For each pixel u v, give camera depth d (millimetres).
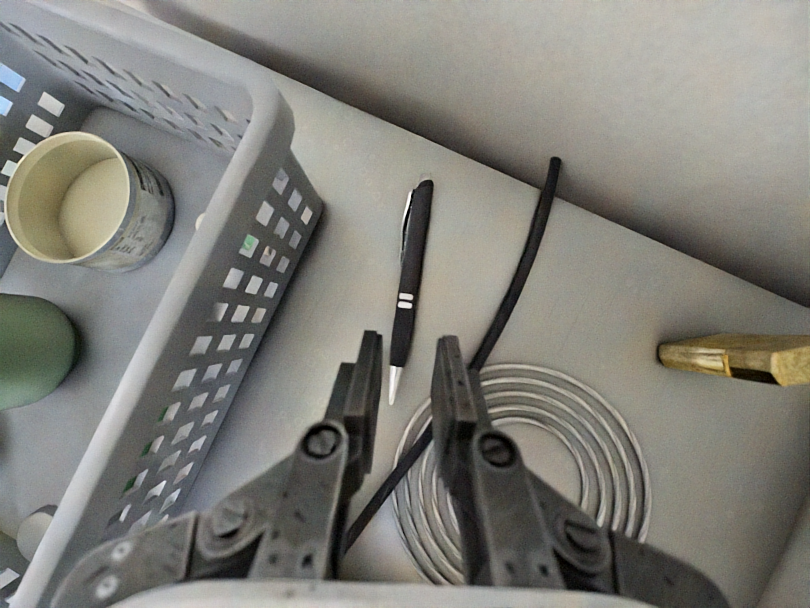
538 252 176
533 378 171
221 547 56
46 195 184
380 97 206
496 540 56
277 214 141
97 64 145
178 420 136
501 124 175
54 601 51
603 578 59
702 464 161
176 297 100
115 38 115
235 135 153
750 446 160
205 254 100
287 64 222
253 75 105
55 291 194
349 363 104
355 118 192
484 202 181
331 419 83
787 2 83
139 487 130
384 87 194
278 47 209
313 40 186
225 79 109
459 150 218
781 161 121
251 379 183
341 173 190
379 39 161
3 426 189
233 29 214
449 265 180
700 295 168
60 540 96
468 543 74
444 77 163
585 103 138
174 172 195
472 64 148
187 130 177
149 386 100
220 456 180
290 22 181
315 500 60
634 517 158
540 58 129
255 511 62
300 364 181
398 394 175
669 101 120
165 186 190
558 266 175
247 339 182
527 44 126
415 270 170
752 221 154
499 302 176
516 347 173
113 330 189
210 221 101
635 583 58
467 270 179
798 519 158
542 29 118
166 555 57
